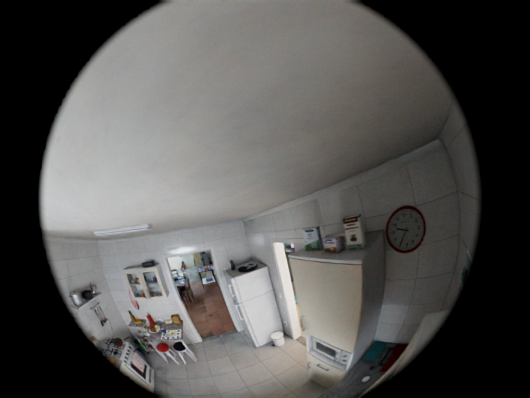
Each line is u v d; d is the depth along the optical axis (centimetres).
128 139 11.6
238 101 13.4
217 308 322.2
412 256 43.5
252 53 7.4
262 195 76.9
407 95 8.9
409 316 27.5
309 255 74.5
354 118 19.0
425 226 35.8
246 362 114.2
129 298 130.6
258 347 154.4
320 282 63.4
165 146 16.9
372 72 7.8
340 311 49.2
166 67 5.9
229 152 25.0
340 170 57.8
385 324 44.7
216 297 398.8
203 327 222.5
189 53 5.6
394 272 54.0
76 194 11.3
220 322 248.9
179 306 179.7
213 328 221.7
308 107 16.2
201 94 10.9
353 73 9.1
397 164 52.3
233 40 5.6
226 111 14.6
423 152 33.9
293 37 5.6
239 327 214.8
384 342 33.5
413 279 38.3
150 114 10.2
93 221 33.3
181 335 121.3
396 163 52.5
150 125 11.8
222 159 27.0
